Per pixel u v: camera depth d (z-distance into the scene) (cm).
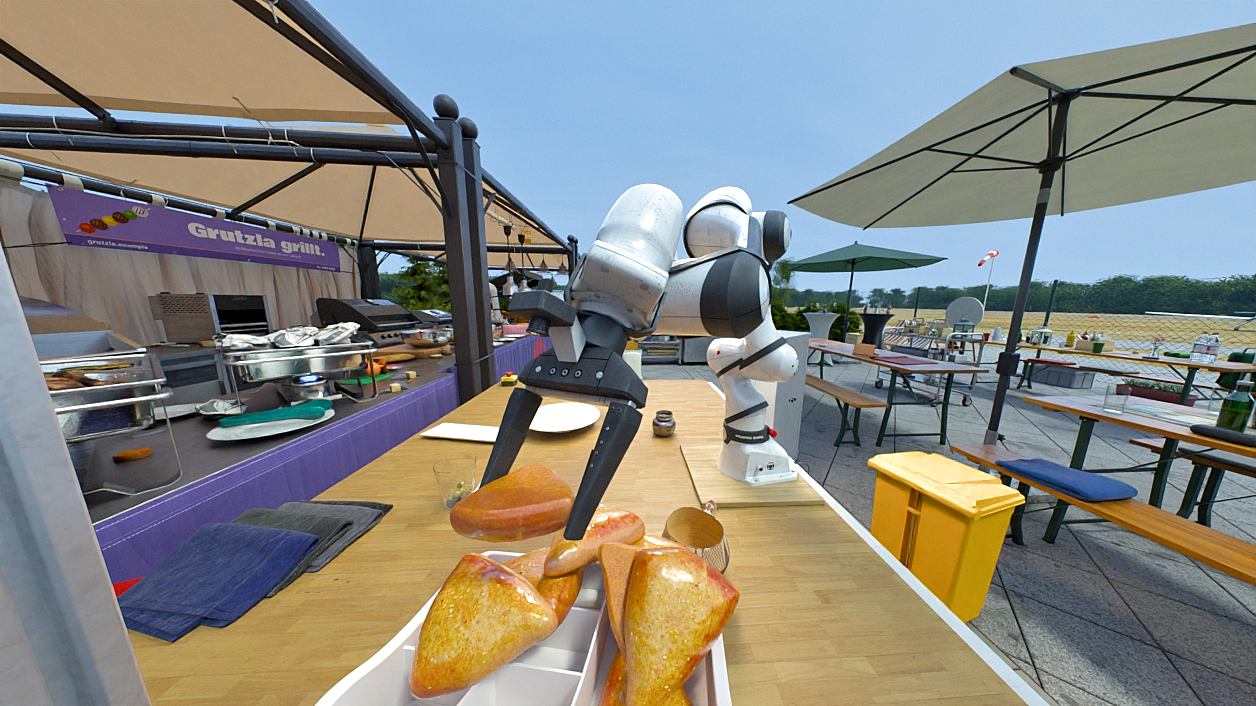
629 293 24.6
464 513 20.1
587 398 25.5
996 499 112.7
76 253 217.1
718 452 100.7
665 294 30.9
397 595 52.2
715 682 20.0
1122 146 202.6
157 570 53.1
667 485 84.6
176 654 43.1
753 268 32.1
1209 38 99.6
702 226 50.0
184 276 274.1
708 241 50.2
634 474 89.8
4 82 127.1
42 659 7.6
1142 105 178.1
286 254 344.4
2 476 7.1
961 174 252.0
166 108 137.8
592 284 25.0
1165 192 221.0
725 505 75.6
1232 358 315.9
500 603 21.2
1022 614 128.9
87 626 8.0
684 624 20.8
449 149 151.9
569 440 111.0
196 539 56.5
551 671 20.9
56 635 7.8
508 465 26.9
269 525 61.0
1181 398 301.0
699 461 94.8
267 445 83.3
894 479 134.5
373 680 20.0
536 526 20.0
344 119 143.6
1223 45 114.1
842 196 259.1
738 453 85.1
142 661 42.3
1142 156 203.8
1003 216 288.0
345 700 18.3
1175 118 178.1
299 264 358.1
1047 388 491.1
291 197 315.7
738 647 45.1
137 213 238.4
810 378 336.3
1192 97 166.4
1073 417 362.3
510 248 460.4
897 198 281.5
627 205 31.3
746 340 79.2
